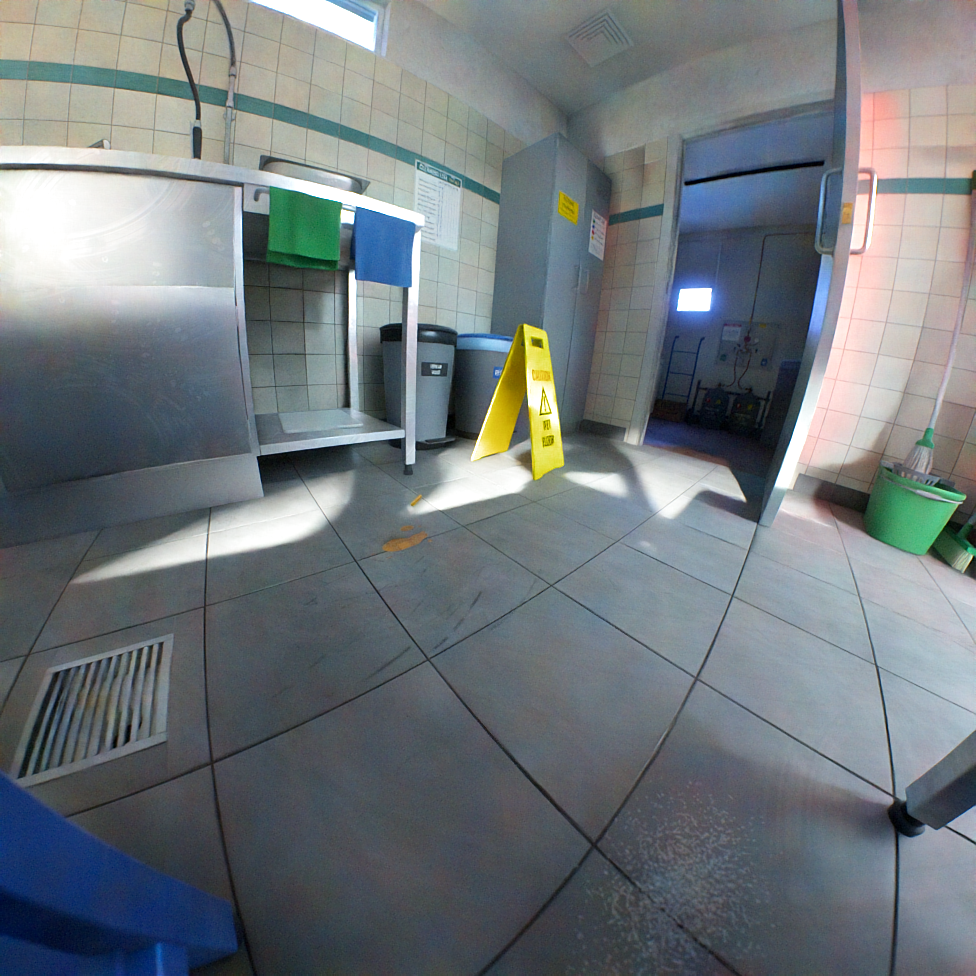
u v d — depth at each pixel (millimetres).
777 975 93
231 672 367
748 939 124
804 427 761
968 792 110
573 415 2149
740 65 920
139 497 682
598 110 1573
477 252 1741
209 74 702
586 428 2282
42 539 539
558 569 666
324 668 400
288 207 591
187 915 99
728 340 3167
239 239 612
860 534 861
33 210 333
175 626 419
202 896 120
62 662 303
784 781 242
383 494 990
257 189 544
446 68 1184
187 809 208
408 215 821
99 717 257
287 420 1112
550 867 204
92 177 379
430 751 310
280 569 595
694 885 174
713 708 349
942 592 514
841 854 157
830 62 644
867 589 564
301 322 1312
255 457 857
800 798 220
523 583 616
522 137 1613
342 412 1326
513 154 1526
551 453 1302
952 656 332
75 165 343
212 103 759
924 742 223
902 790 185
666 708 358
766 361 2877
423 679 401
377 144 1187
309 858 197
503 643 471
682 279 3408
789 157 1519
